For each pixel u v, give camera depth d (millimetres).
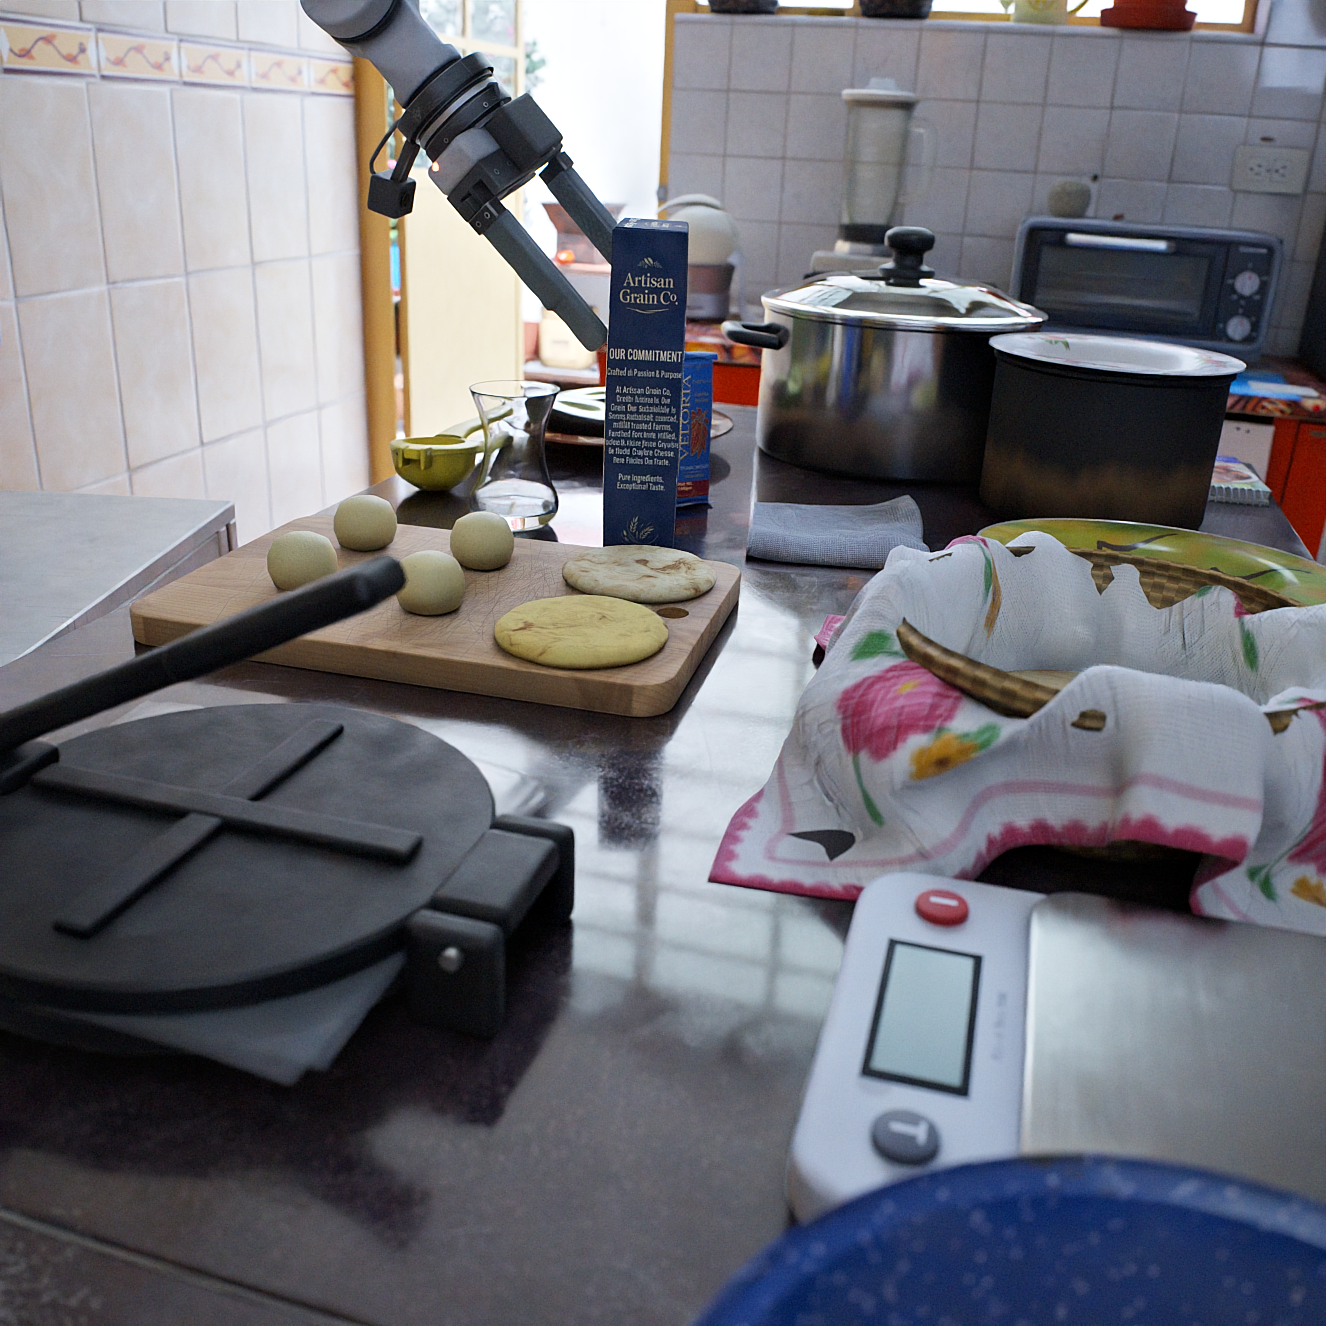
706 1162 337
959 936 400
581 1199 323
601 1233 313
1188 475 901
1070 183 1966
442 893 385
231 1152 332
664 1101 358
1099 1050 341
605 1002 399
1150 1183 240
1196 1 4637
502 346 3187
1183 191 2056
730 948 429
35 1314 281
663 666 611
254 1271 297
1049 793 474
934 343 994
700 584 703
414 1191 323
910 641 504
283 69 2271
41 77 1723
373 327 2701
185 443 2170
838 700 499
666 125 2377
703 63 2191
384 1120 346
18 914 366
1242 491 1041
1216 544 854
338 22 724
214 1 2052
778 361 1071
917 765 458
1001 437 944
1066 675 612
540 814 508
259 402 2368
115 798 427
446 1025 380
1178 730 425
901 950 390
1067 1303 244
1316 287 1928
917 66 2100
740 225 2277
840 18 2107
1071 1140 309
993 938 399
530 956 420
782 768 524
